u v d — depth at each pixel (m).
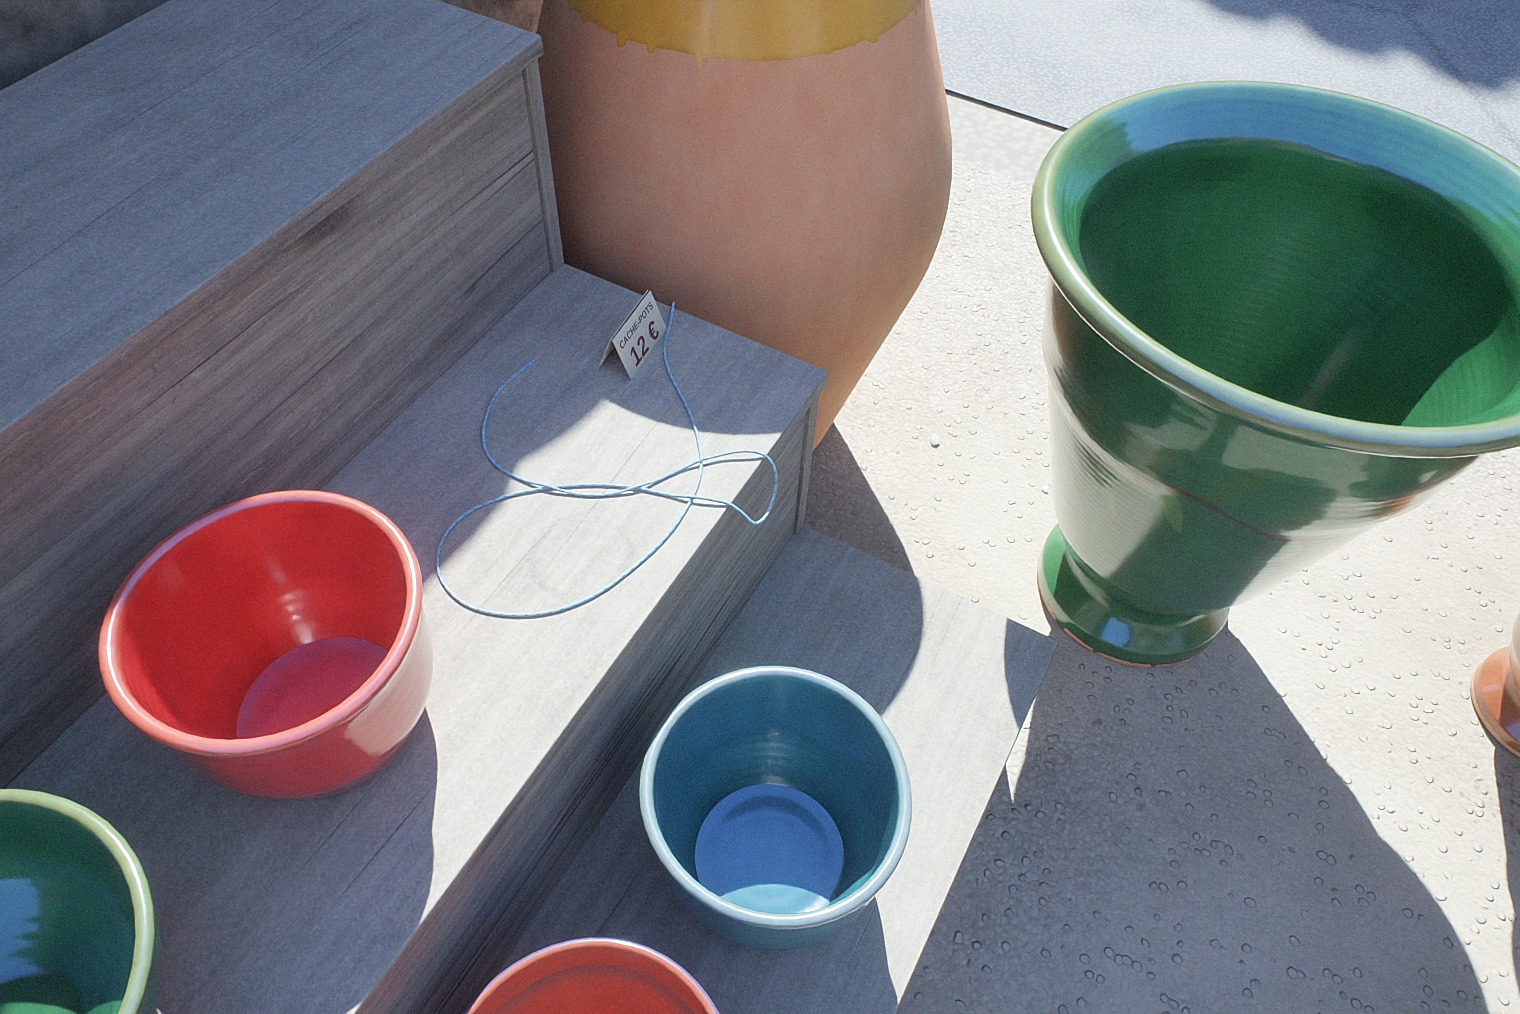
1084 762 1.294
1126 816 1.255
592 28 1.022
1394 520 1.543
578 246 1.145
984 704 1.065
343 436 0.895
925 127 1.123
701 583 0.955
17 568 0.669
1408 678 1.381
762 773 0.988
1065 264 0.951
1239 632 1.416
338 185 0.764
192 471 0.764
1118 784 1.279
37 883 0.651
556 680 0.795
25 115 0.801
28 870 0.649
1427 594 1.464
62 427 0.657
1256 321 1.283
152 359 0.695
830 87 1.017
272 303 0.767
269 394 0.800
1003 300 1.808
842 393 1.389
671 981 0.760
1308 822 1.258
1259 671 1.381
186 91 0.828
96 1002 0.633
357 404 0.895
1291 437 0.854
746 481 0.920
